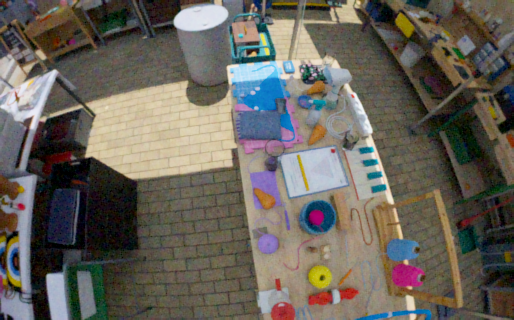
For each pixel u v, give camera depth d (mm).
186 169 1773
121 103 2045
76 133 1669
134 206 1591
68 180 1238
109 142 1862
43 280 1295
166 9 2177
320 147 1038
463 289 1319
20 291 657
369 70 2295
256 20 2554
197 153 1835
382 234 856
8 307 609
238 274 1462
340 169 996
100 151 1824
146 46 2411
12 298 622
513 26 936
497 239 1359
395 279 737
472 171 1616
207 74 1916
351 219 906
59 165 1122
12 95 1213
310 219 851
